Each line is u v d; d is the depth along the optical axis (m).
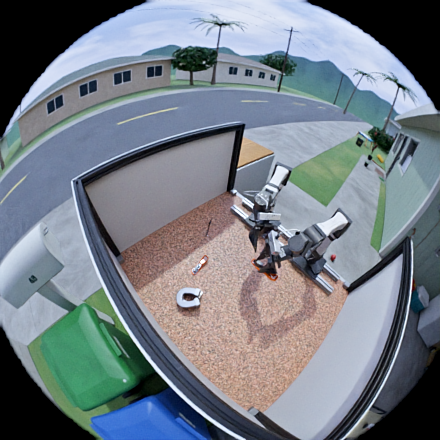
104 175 0.602
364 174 4.067
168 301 0.871
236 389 0.624
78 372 0.400
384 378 0.202
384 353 0.272
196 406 0.202
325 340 0.779
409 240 0.547
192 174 1.056
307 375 0.608
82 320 0.573
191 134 0.800
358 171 4.075
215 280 0.982
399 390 0.667
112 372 0.468
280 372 0.688
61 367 0.369
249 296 0.944
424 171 1.438
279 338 0.807
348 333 0.624
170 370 0.244
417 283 1.654
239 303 0.914
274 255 0.635
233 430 0.171
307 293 0.982
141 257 1.006
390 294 0.509
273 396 0.600
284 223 2.324
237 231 1.215
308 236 0.622
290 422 0.342
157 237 1.109
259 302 0.928
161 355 0.263
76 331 0.526
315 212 2.561
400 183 2.659
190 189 1.134
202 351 0.735
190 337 0.772
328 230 0.626
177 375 0.243
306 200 2.713
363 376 0.299
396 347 0.256
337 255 2.095
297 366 0.707
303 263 1.059
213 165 1.137
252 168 1.787
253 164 1.747
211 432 0.688
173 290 0.913
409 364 0.932
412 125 2.358
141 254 1.018
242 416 0.201
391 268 0.635
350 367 0.403
